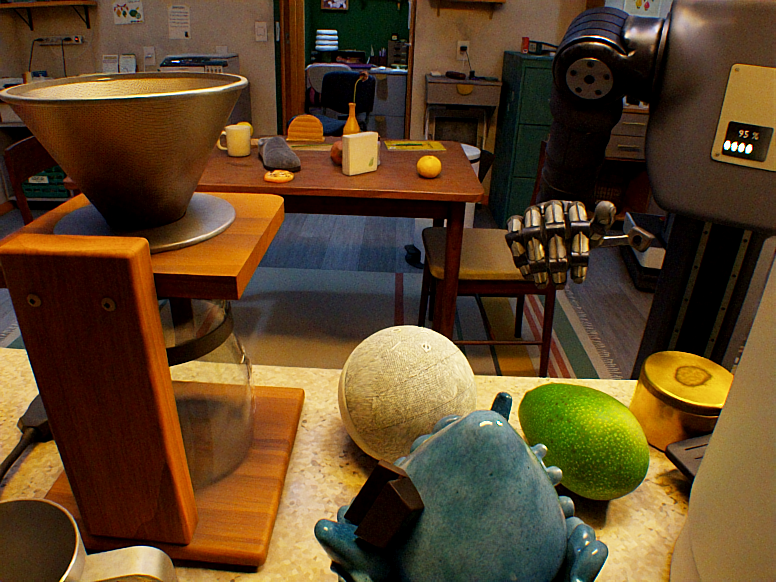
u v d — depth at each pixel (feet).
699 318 2.901
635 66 2.102
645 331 3.155
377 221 11.336
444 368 1.169
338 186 4.821
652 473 1.239
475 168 8.668
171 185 0.886
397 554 0.748
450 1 10.747
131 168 0.819
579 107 2.415
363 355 1.212
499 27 10.926
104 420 0.847
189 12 10.980
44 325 0.772
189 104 0.785
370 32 15.943
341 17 15.782
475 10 10.802
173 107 0.770
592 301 8.376
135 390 0.817
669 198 2.229
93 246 0.734
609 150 10.471
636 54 2.086
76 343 0.784
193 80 1.052
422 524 0.727
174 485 0.907
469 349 7.032
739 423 0.760
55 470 1.184
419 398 1.129
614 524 1.106
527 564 0.703
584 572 0.695
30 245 0.732
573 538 0.772
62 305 0.756
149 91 1.054
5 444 1.246
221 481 1.126
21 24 11.123
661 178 2.235
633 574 0.995
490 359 6.836
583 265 1.517
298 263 9.319
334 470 1.236
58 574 0.844
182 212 0.973
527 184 10.376
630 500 1.165
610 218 1.507
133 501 0.928
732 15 1.928
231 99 0.871
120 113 0.737
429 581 0.713
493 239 6.367
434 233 6.478
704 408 1.214
